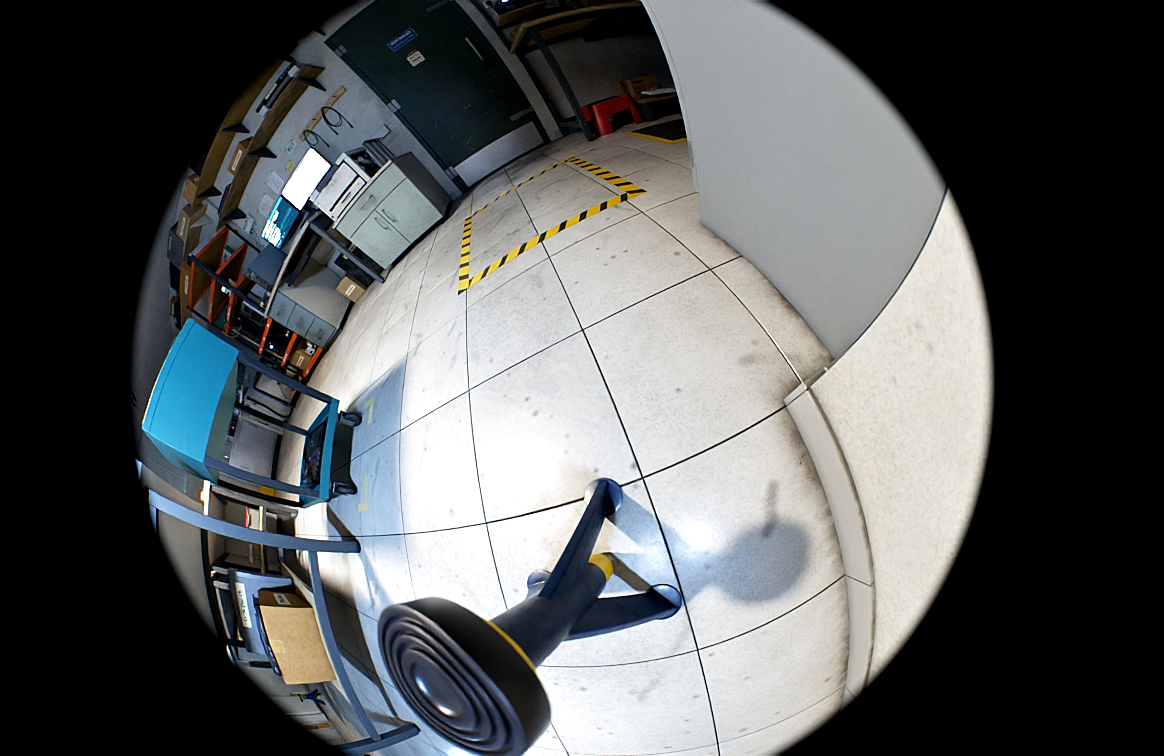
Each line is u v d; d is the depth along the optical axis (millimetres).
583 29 494
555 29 442
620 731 118
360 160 843
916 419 53
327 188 788
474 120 1110
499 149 1378
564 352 478
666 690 153
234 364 312
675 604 228
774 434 267
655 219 531
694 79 156
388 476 574
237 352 320
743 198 285
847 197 99
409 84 662
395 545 468
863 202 81
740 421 298
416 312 883
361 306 1570
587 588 192
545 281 594
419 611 70
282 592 314
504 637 73
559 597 159
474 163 1422
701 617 204
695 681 146
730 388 322
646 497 316
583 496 354
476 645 61
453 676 51
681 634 202
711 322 373
